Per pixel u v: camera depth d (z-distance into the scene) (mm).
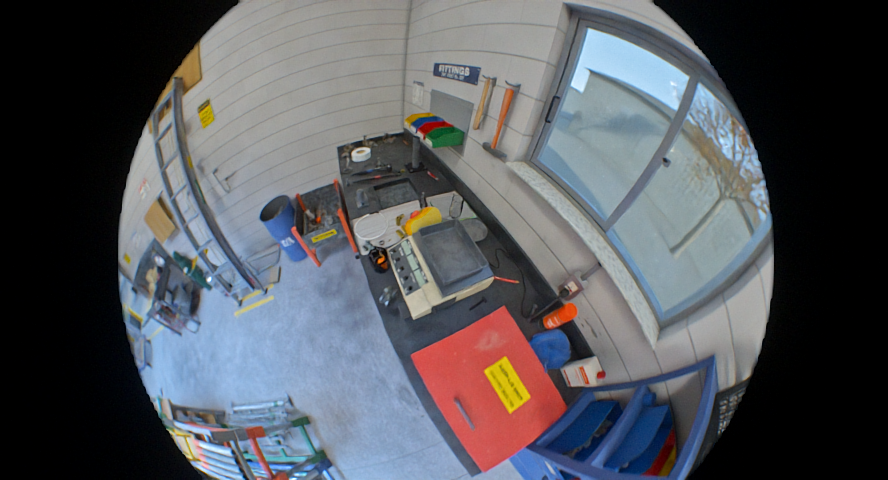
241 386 812
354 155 1274
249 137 791
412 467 847
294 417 875
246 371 931
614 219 469
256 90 533
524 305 803
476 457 397
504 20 310
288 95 775
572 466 233
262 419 663
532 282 856
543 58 339
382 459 854
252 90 504
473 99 724
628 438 201
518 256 892
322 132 1239
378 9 489
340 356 1305
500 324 693
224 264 982
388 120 1491
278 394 946
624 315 448
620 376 459
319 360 1242
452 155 1098
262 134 868
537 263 806
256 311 1308
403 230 933
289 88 731
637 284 429
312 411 967
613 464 149
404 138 1620
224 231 1140
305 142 1210
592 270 525
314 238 1446
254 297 1380
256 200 1256
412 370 609
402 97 1349
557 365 648
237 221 1216
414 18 630
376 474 749
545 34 259
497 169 816
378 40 768
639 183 340
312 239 1440
